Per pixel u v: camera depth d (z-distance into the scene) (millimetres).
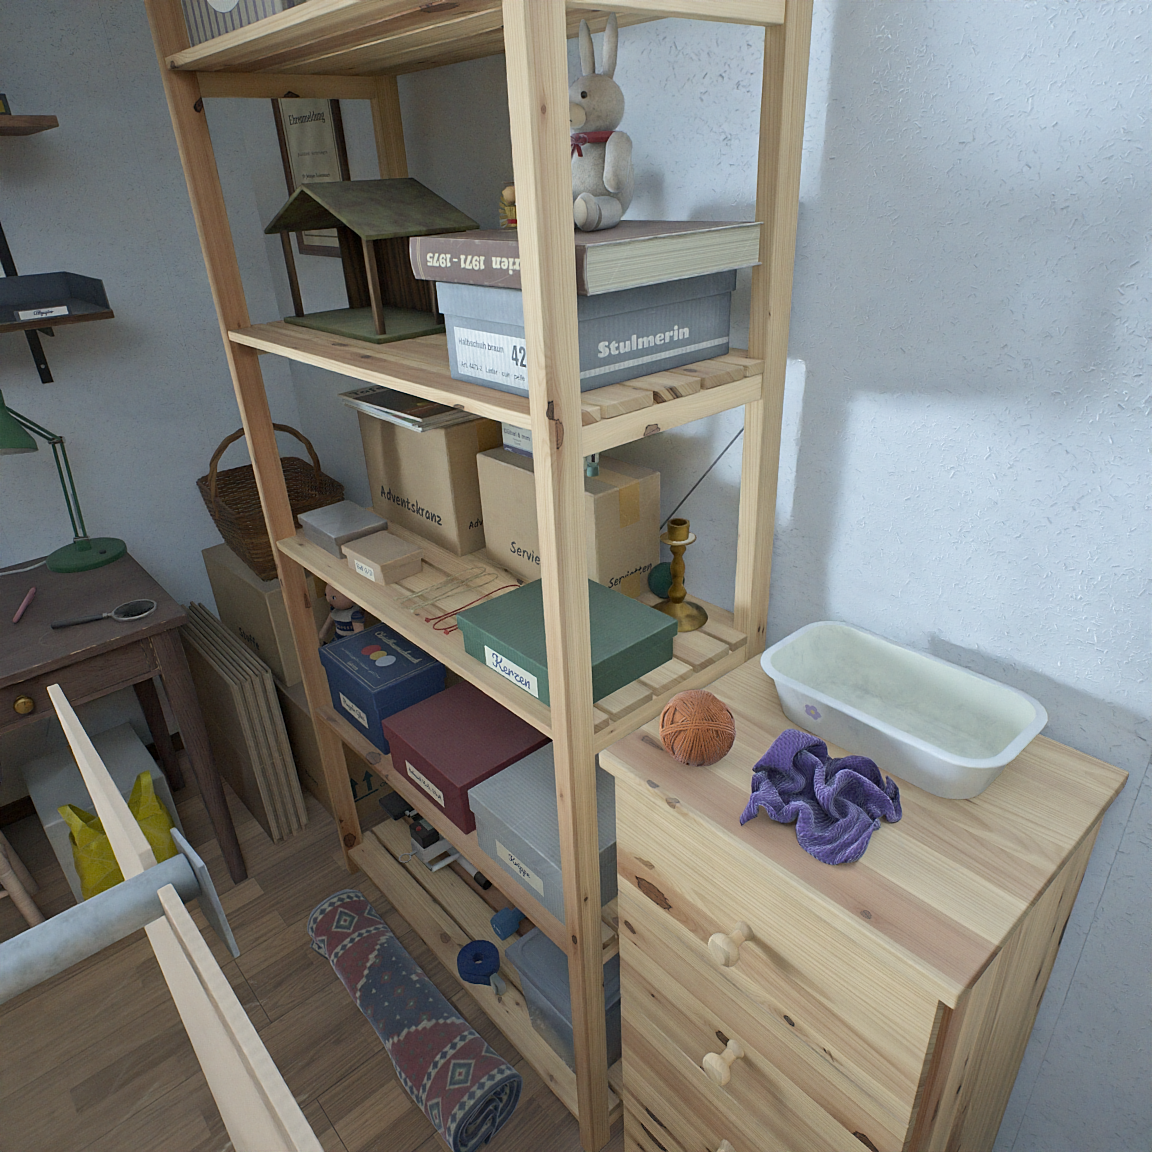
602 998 1251
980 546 966
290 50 1107
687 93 1061
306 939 1835
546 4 668
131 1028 1659
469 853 1374
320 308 2062
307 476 2290
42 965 379
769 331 1001
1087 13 728
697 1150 1146
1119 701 905
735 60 996
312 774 2185
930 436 968
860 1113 841
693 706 904
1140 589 851
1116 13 713
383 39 1068
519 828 1250
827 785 858
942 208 873
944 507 984
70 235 1895
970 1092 935
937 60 830
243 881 1995
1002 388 888
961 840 824
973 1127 1040
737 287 1102
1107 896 992
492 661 1134
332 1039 1619
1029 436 884
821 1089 878
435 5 859
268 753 2007
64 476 2043
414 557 1411
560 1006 1352
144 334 2061
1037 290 831
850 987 788
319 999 1699
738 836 843
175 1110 1508
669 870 961
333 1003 1689
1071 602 909
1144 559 839
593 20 1001
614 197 921
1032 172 800
